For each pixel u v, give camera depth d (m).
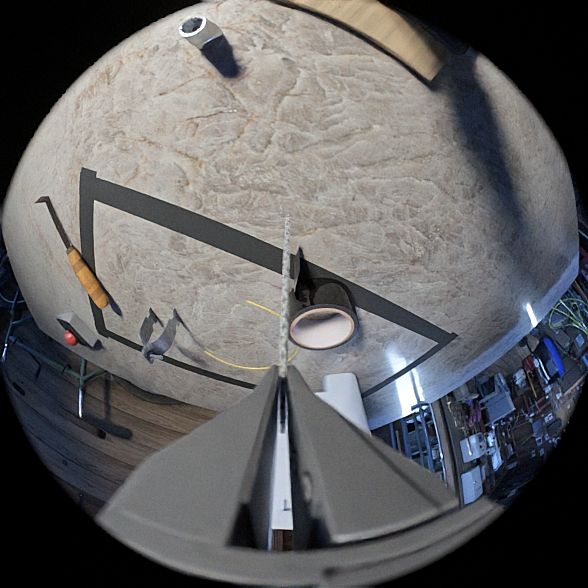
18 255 0.231
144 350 0.280
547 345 1.315
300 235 0.262
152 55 0.097
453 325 0.388
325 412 0.052
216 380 0.519
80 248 0.252
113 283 0.305
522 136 0.129
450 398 2.496
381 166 0.203
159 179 0.204
